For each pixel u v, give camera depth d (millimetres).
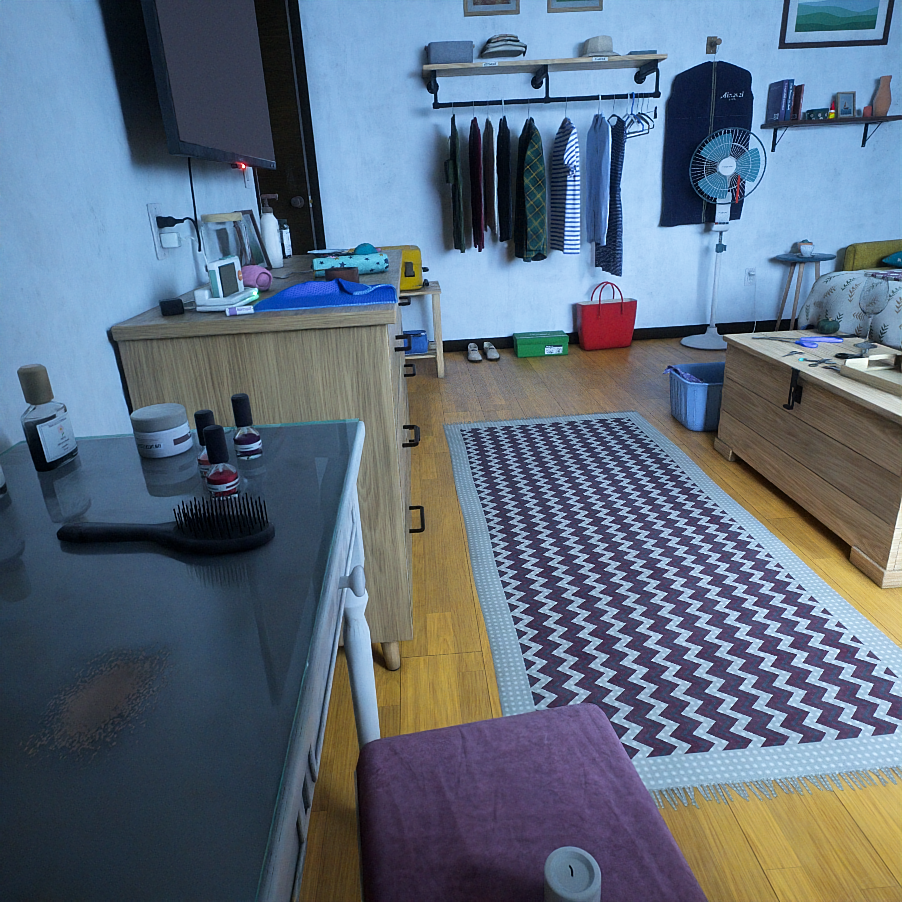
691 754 1257
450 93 3935
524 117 4005
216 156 1464
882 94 3958
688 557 1908
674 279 4407
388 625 1432
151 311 1302
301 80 3849
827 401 1911
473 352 4227
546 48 3881
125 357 1194
